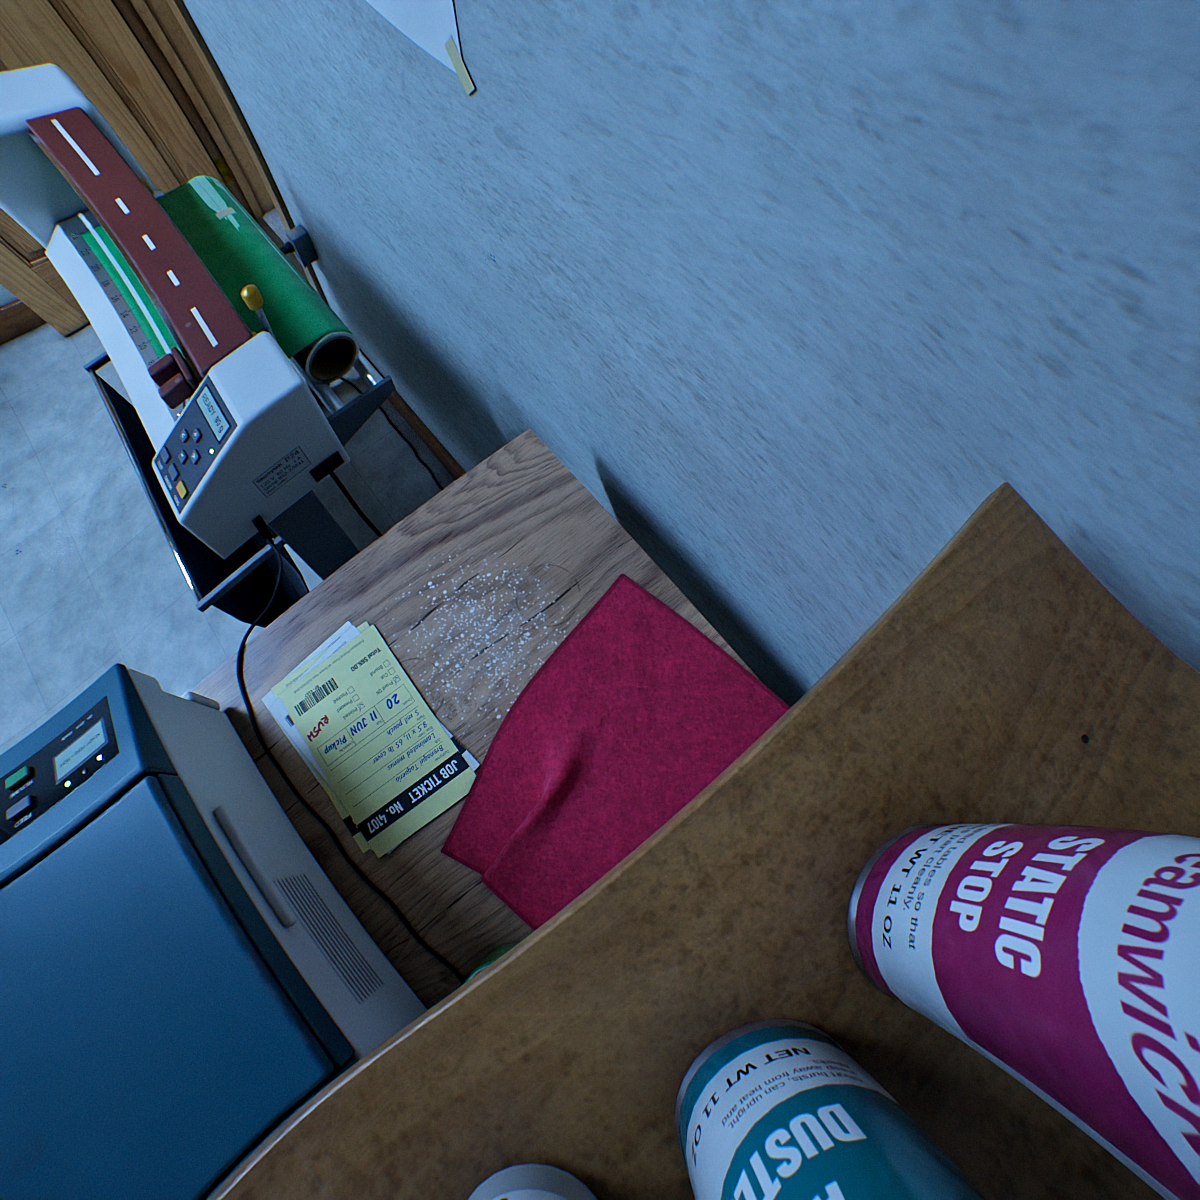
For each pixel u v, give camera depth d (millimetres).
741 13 273
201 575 1093
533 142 483
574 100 407
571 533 747
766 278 395
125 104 1664
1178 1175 93
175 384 714
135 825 411
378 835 637
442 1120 179
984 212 246
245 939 394
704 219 401
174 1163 346
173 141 1771
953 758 218
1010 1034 116
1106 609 237
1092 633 233
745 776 218
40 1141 352
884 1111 127
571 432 884
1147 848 106
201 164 1863
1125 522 280
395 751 665
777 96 287
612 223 486
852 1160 110
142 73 1634
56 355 1977
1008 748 219
